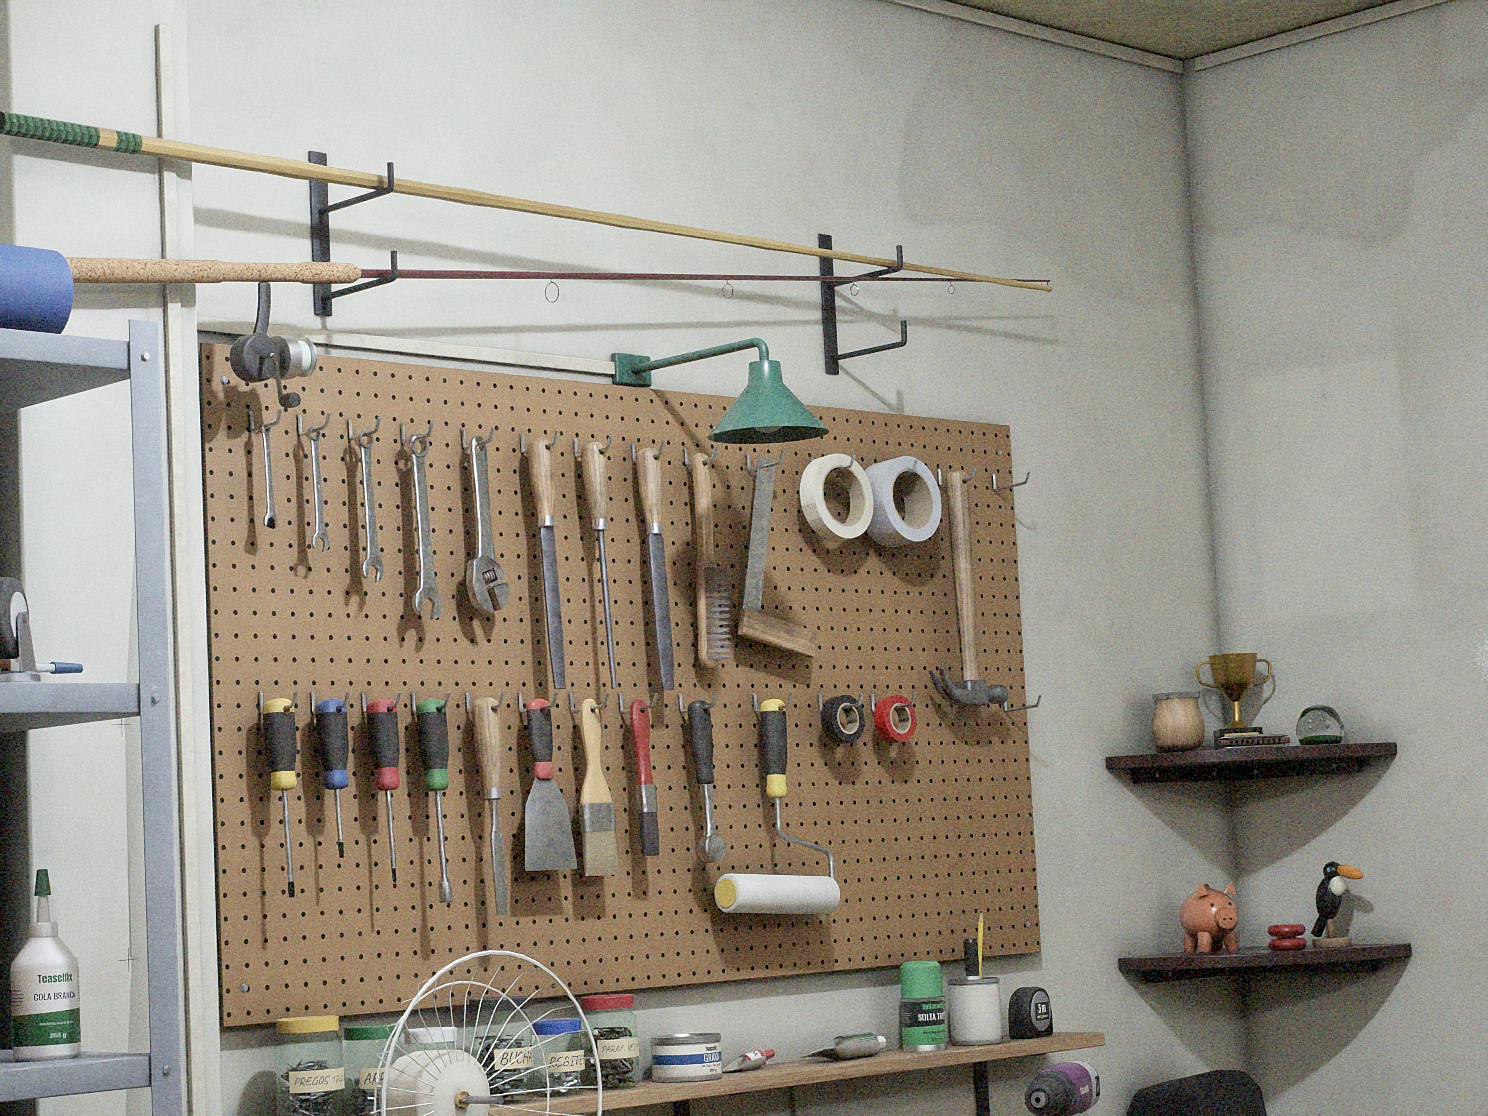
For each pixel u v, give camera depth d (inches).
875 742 153.31
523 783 136.19
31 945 106.05
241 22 130.56
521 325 140.28
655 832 139.09
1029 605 164.69
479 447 136.49
